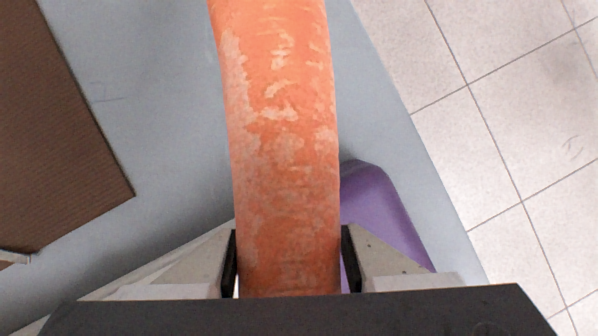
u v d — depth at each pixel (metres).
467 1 0.984
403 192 0.295
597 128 1.010
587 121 1.008
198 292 0.090
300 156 0.112
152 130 0.290
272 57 0.115
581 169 1.018
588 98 1.004
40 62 0.283
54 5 0.283
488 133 1.010
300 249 0.109
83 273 0.298
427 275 0.094
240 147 0.117
